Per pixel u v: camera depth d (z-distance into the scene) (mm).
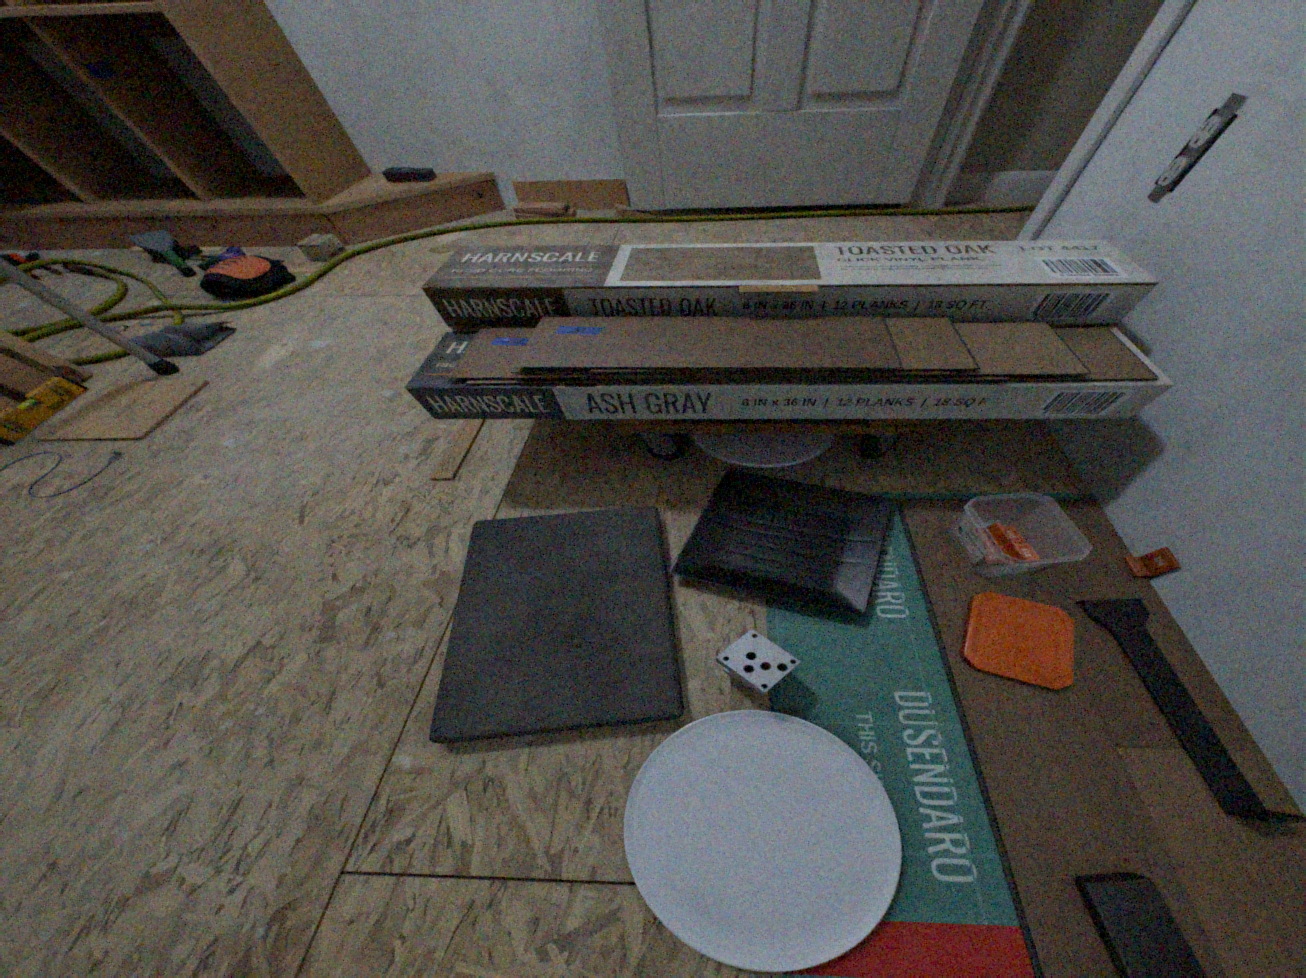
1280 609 418
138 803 423
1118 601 510
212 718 470
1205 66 497
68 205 1219
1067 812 398
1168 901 359
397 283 1108
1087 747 430
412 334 952
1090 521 597
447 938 359
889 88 1072
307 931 364
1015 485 648
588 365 471
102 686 494
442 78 1139
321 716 469
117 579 581
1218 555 471
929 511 614
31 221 1222
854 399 499
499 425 758
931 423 737
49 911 375
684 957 350
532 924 363
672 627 494
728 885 366
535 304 537
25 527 640
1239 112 463
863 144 1174
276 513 646
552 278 526
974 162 1281
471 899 374
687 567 551
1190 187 510
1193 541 497
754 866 373
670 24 972
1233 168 467
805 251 558
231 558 598
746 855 377
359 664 503
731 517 609
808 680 479
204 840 404
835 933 346
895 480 659
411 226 1317
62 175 1165
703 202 1305
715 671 489
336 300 1058
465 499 655
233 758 445
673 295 520
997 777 416
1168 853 378
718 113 1114
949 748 435
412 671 496
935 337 497
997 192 1343
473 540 566
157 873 390
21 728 468
